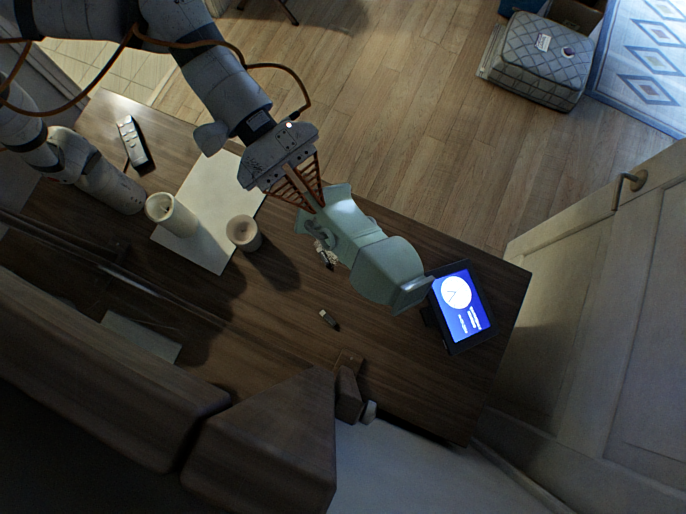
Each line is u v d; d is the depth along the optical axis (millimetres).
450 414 929
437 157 1999
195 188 1043
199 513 232
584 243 1157
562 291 1185
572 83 1875
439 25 2175
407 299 478
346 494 374
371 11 2193
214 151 516
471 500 548
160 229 1018
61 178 742
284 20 2177
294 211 1034
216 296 986
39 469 194
